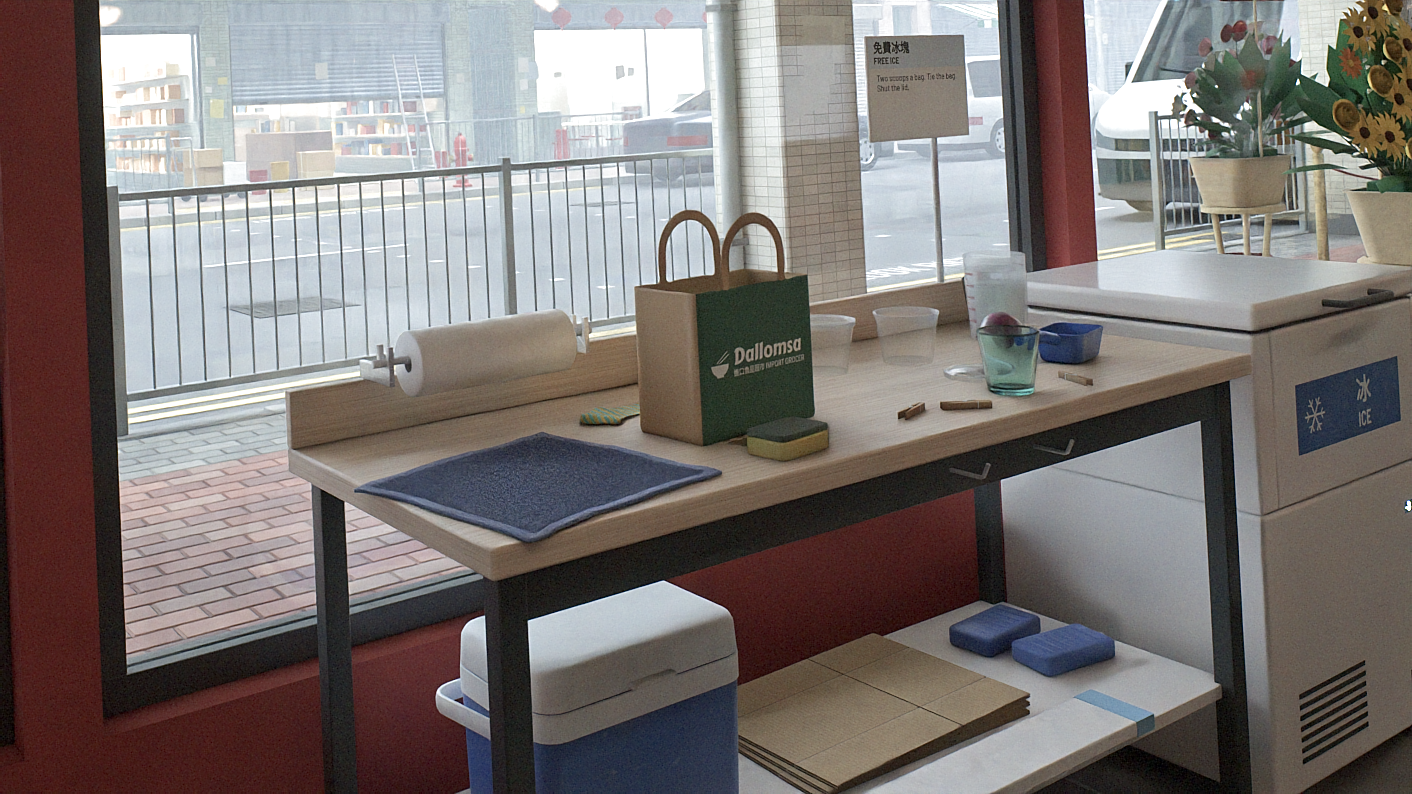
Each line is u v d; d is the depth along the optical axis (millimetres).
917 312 2555
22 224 1750
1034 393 1983
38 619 1742
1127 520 2440
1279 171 4598
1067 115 2956
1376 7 3138
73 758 1759
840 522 1721
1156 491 2398
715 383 1789
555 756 1650
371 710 1993
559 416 1981
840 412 1923
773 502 1614
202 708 1856
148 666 1885
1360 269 2567
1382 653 2424
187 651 1931
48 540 1753
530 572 1463
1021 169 2981
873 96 2517
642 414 1862
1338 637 2343
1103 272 2690
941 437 1780
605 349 2154
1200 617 2327
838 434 1800
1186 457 2339
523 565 1418
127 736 1798
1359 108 2987
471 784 1805
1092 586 2505
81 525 1776
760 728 2074
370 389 1926
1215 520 2195
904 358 2287
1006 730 2028
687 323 1786
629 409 1995
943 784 1880
